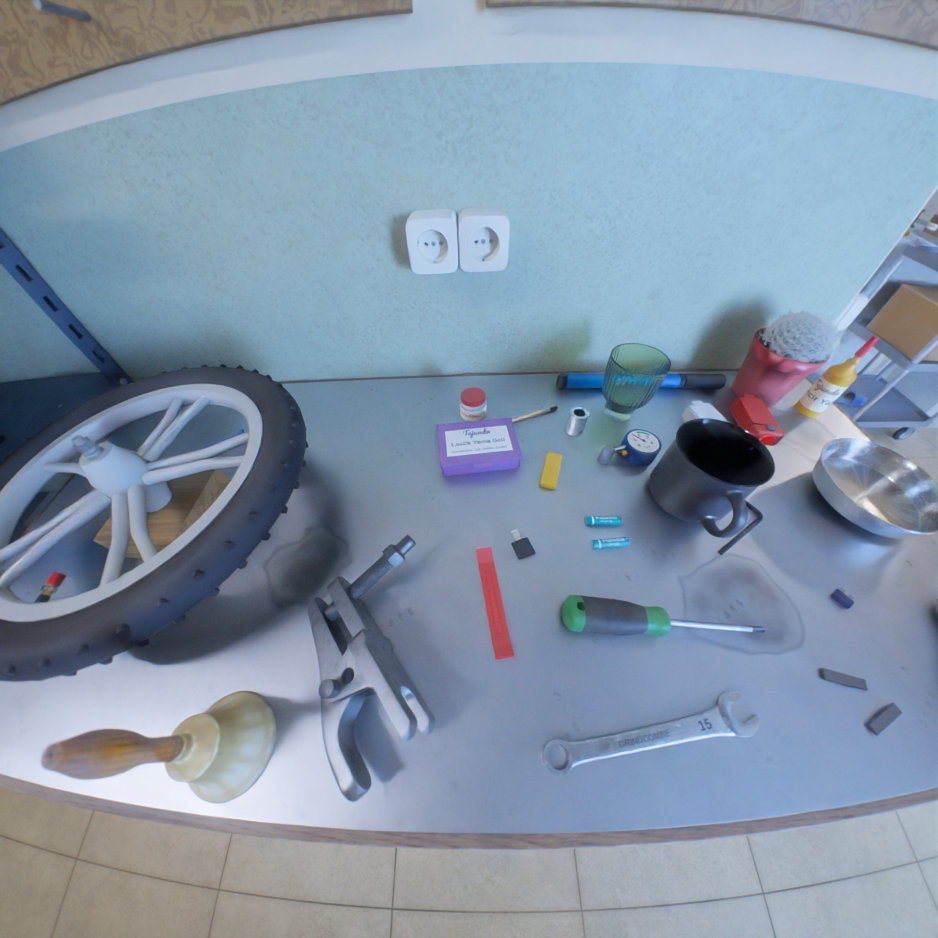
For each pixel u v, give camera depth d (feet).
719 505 1.106
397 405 1.777
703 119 1.066
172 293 1.554
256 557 1.229
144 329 1.701
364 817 0.761
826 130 1.053
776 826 0.704
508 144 1.147
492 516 1.309
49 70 0.856
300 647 1.022
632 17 0.879
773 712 0.853
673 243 1.398
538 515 1.303
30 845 2.448
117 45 0.842
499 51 0.954
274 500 0.992
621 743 0.820
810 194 1.219
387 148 1.154
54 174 1.130
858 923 2.028
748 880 2.308
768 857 2.384
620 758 0.817
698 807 0.741
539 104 1.057
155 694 0.937
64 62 0.848
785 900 2.197
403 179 1.231
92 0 0.748
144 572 0.835
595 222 1.345
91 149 1.085
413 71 0.991
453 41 0.936
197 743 0.712
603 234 1.380
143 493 1.059
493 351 1.848
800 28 0.853
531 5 0.858
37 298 1.421
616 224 1.348
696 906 2.245
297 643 1.030
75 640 0.702
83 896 2.266
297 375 1.969
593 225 1.354
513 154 1.170
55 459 1.185
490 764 0.823
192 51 0.914
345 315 1.674
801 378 1.479
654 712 0.877
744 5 0.802
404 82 1.012
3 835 2.466
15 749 0.824
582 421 1.496
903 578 1.059
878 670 0.890
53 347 1.758
